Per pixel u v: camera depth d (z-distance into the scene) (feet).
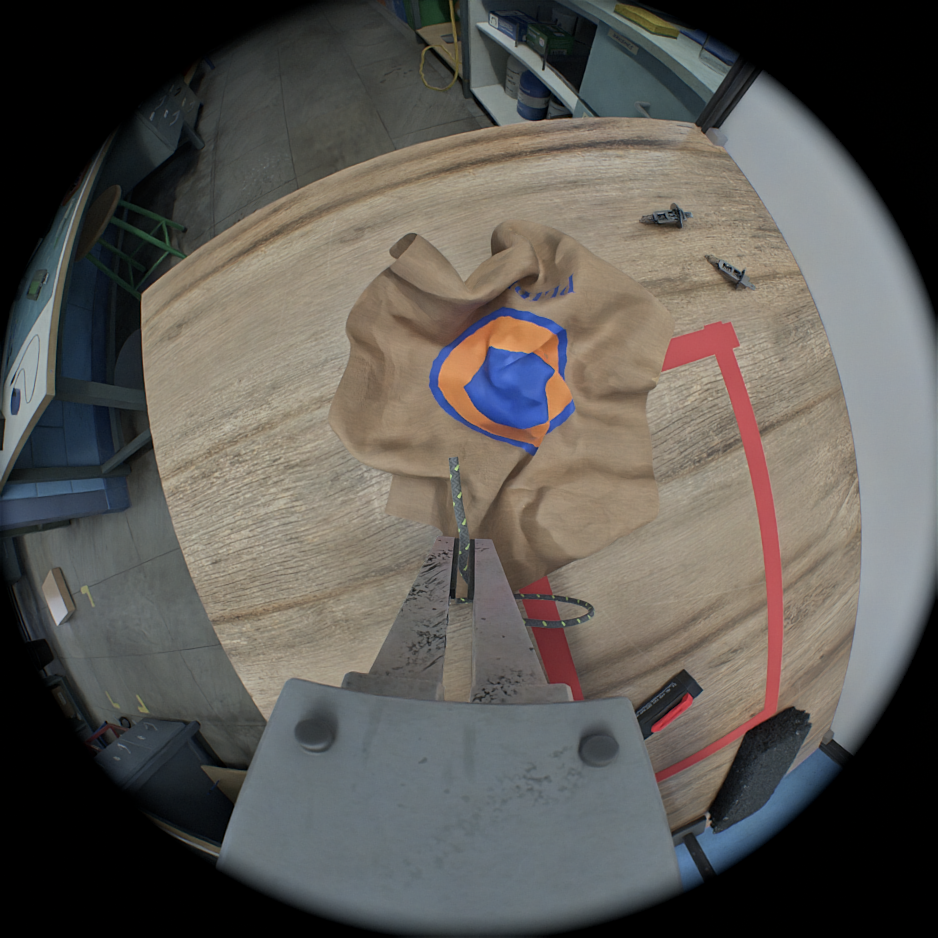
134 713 3.805
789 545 0.854
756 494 0.853
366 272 0.859
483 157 0.853
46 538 3.800
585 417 0.809
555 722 0.164
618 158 0.848
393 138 3.661
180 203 3.698
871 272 0.513
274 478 0.866
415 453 0.674
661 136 0.844
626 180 0.849
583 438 0.827
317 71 3.652
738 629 0.858
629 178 0.849
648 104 1.246
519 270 0.670
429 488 0.848
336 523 0.866
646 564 0.859
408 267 0.577
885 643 0.620
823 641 0.854
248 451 0.867
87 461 3.025
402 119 3.656
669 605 0.860
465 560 0.463
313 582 0.868
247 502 0.868
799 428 0.850
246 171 3.683
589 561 0.861
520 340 0.752
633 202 0.850
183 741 3.191
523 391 0.777
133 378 3.064
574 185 0.851
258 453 0.866
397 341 0.789
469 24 2.060
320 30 3.632
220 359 0.865
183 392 0.868
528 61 2.048
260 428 0.866
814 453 0.850
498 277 0.648
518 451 0.698
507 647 0.297
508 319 0.749
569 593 0.862
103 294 3.482
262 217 0.861
